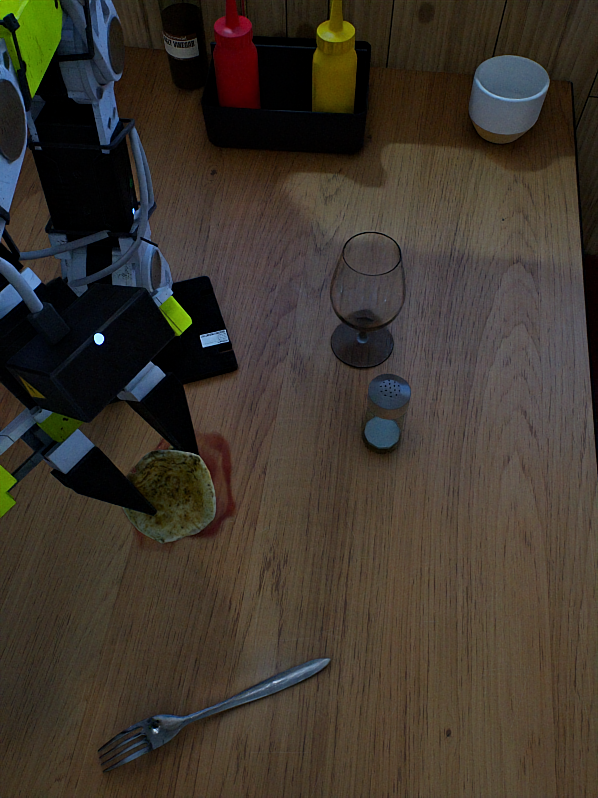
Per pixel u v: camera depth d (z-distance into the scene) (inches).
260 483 27.87
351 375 30.37
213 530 26.88
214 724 23.54
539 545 26.51
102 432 29.09
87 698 23.99
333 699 23.89
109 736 23.40
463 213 35.09
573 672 24.26
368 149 37.48
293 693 23.99
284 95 37.62
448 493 27.59
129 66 41.15
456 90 39.80
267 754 23.08
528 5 37.43
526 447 28.56
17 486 27.92
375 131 38.18
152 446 28.75
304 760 22.98
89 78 20.19
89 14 18.48
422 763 22.91
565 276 33.00
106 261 25.17
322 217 35.06
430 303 32.29
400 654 24.59
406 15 38.69
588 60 39.38
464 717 23.58
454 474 27.99
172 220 35.05
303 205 35.48
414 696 23.91
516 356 30.78
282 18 39.78
